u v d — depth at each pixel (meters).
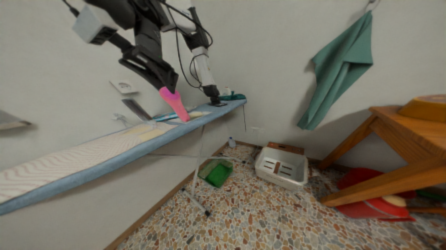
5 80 0.259
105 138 0.349
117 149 0.243
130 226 0.624
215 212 0.665
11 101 0.271
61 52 0.306
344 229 0.501
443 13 0.269
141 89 0.483
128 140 0.290
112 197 0.512
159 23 0.227
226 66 0.695
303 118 0.638
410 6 0.283
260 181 0.814
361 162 0.671
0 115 0.276
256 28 0.481
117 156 0.211
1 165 0.283
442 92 0.348
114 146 0.265
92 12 0.136
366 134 0.494
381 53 0.357
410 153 0.283
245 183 0.820
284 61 0.513
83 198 0.430
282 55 0.500
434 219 0.482
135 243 0.588
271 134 0.931
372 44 0.354
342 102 0.506
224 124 1.191
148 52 0.209
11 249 0.331
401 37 0.319
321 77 0.476
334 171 0.786
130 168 0.540
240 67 0.650
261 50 0.531
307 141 0.778
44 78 0.297
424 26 0.291
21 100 0.280
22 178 0.193
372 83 0.414
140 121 0.516
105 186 0.478
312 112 0.546
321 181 0.733
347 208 0.504
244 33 0.518
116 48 0.388
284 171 0.830
